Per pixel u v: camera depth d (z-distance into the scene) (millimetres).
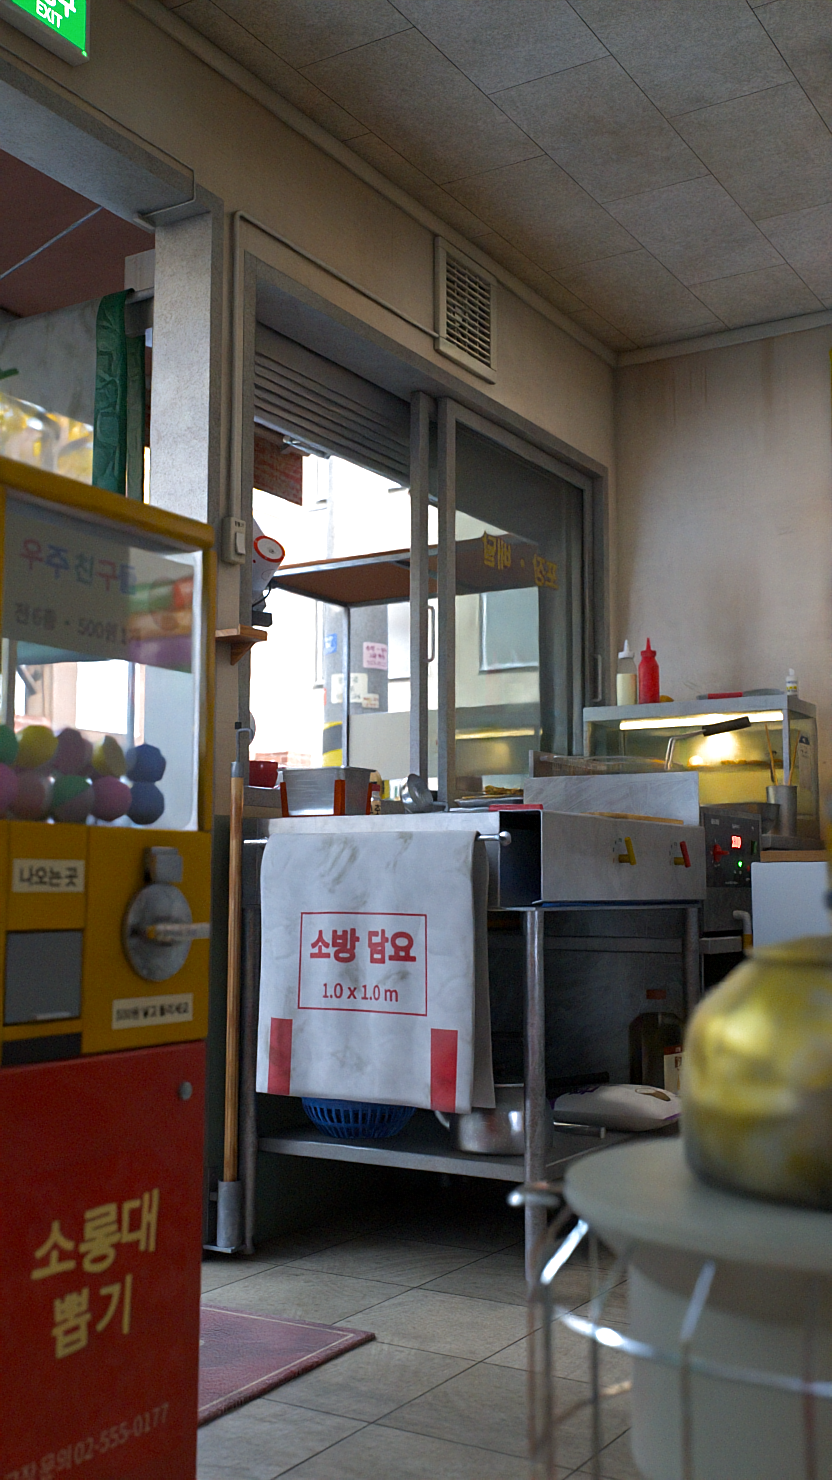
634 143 3460
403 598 6089
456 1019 2573
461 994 2577
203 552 1618
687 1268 725
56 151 2802
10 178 3693
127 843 1475
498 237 3951
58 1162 1373
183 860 1547
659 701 4343
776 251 4040
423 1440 1917
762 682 4448
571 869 2714
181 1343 1504
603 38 3040
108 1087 1434
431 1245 2954
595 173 3602
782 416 4497
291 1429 1955
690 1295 747
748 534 4517
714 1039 800
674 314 4475
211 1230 2856
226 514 3025
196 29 3012
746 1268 695
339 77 3184
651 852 3044
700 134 3420
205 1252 2841
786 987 788
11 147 2829
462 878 2605
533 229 3903
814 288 4287
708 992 3763
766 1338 718
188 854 1554
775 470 4492
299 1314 2477
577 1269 2773
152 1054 1490
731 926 3491
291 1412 2018
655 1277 765
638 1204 765
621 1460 1854
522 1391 2103
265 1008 2801
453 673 3865
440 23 2988
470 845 2616
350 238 3490
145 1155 1473
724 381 4607
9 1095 1327
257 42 3056
